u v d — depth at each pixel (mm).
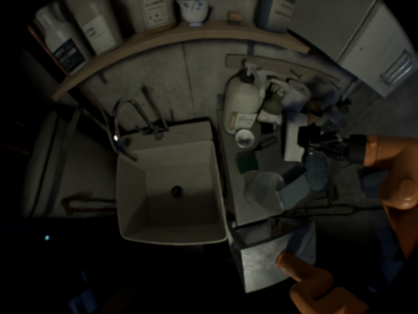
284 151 526
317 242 831
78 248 566
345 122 617
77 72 149
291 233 453
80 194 301
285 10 123
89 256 752
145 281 518
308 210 1143
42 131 155
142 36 175
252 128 589
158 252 1001
